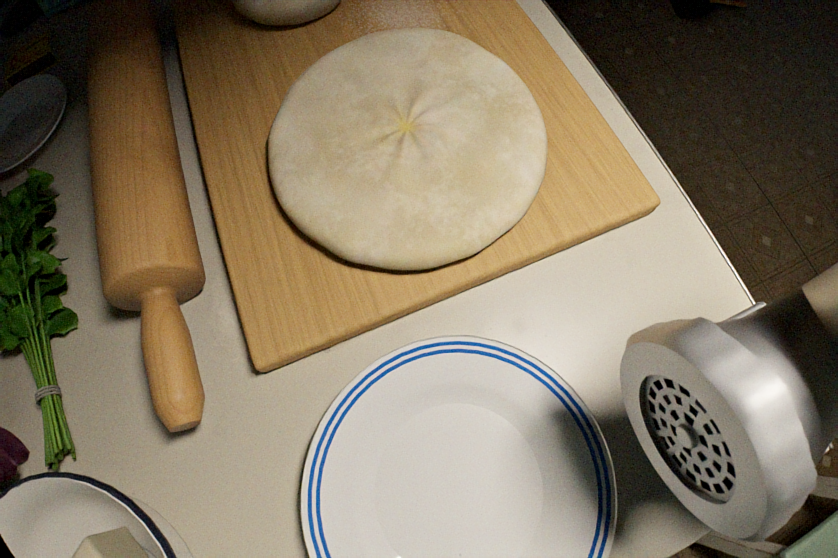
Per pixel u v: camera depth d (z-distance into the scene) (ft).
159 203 0.775
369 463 0.737
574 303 0.866
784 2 5.337
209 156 0.932
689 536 0.710
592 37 4.928
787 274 3.864
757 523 0.375
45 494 0.617
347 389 0.752
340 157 0.858
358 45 0.966
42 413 0.743
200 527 0.718
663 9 5.147
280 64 1.028
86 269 0.894
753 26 5.101
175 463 0.756
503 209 0.816
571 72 1.084
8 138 1.014
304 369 0.820
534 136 0.871
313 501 0.690
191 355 0.733
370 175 0.839
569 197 0.893
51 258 0.846
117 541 0.641
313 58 1.033
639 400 0.540
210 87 1.005
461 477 0.738
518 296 0.871
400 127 0.890
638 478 0.749
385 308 0.808
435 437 0.762
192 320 0.854
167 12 1.188
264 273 0.834
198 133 0.956
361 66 0.943
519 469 0.742
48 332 0.813
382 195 0.820
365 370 0.763
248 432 0.778
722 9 5.197
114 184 0.758
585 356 0.828
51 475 0.578
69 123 1.043
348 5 1.103
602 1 5.172
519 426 0.763
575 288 0.877
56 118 0.993
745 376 0.378
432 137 0.876
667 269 0.892
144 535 0.685
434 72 0.936
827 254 3.940
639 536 0.713
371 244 0.795
